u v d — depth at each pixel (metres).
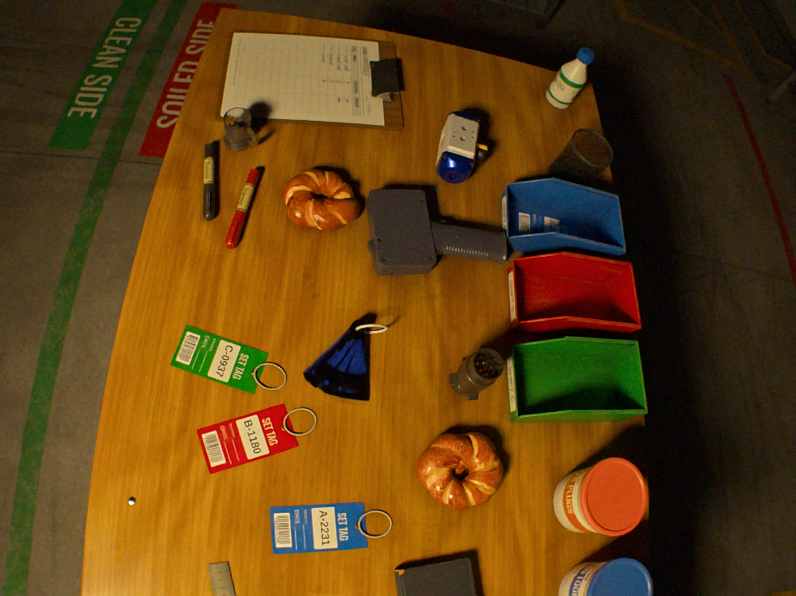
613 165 2.235
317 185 0.802
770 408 1.957
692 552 1.636
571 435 0.771
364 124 0.898
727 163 2.492
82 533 1.258
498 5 2.414
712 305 2.076
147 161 1.736
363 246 0.812
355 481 0.679
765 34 3.394
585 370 0.814
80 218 1.601
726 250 2.228
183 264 0.736
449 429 0.734
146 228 0.743
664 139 2.411
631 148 2.314
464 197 0.890
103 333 1.487
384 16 2.279
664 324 1.971
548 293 0.851
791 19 3.763
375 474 0.689
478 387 0.680
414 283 0.808
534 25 2.517
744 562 1.661
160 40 1.957
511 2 2.411
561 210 0.924
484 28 2.405
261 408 0.688
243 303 0.736
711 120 2.609
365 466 0.690
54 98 1.746
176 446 0.643
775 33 3.477
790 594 1.646
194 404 0.669
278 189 0.817
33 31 1.847
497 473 0.691
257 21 0.950
